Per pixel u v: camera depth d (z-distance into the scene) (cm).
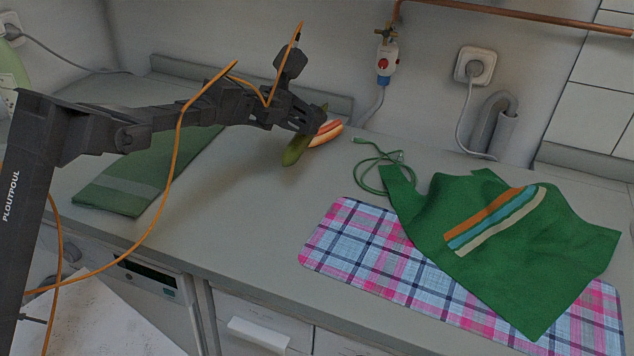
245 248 78.1
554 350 64.6
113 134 42.4
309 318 74.5
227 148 102.7
